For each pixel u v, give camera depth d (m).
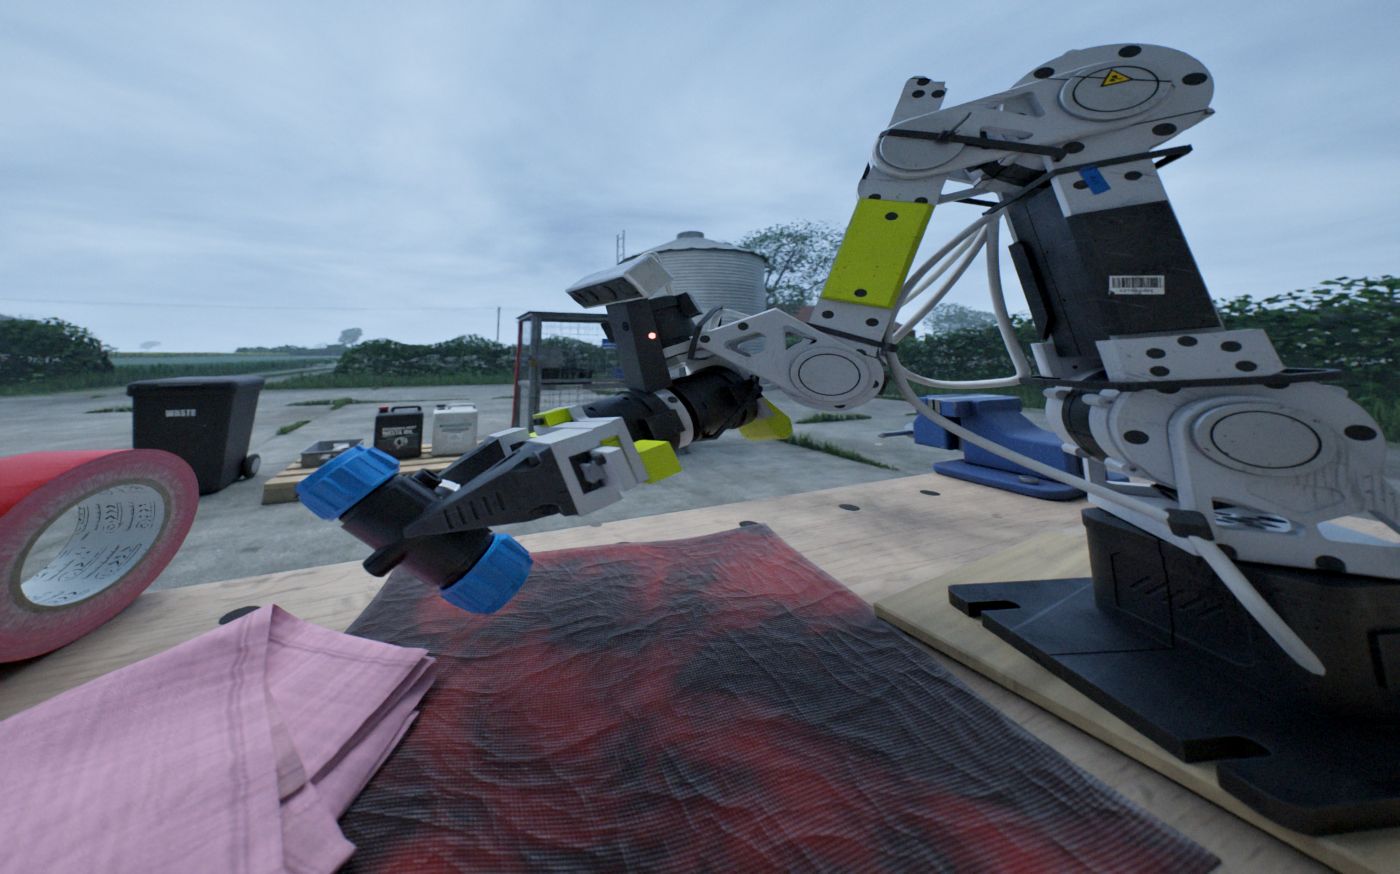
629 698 0.190
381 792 0.150
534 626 0.241
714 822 0.140
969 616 0.238
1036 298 0.265
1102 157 0.222
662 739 0.170
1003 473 0.514
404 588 0.279
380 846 0.133
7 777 0.138
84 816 0.129
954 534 0.365
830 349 0.247
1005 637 0.217
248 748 0.154
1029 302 0.273
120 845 0.122
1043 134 0.226
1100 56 0.227
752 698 0.190
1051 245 0.245
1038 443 0.492
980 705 0.187
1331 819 0.131
